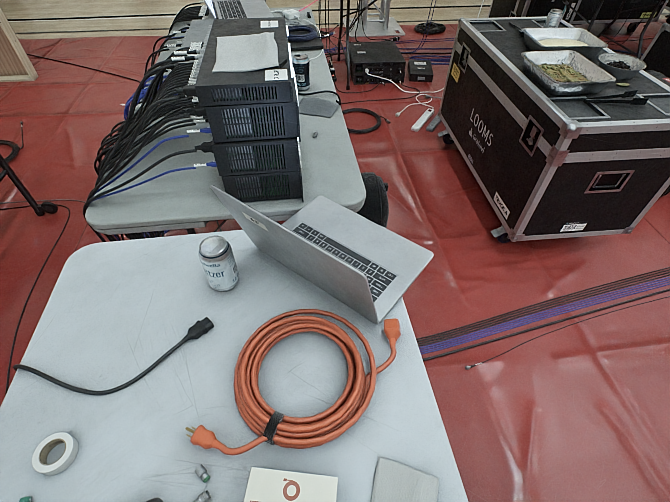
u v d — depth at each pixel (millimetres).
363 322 778
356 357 680
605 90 1544
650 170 1528
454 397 1413
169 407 658
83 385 683
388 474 585
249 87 801
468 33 2061
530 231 1730
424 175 2353
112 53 3638
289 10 2111
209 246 755
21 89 3100
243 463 600
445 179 2327
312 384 688
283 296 820
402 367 712
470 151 2137
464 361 1511
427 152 2528
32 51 3652
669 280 1803
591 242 1971
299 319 734
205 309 795
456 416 1366
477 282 1784
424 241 1964
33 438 622
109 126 2716
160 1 4820
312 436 597
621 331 1611
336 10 4634
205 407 658
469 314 1662
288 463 600
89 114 2831
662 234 2016
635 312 1678
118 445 616
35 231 1986
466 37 2091
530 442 1309
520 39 1937
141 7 4641
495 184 1887
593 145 1407
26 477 584
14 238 1950
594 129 1353
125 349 731
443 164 2436
